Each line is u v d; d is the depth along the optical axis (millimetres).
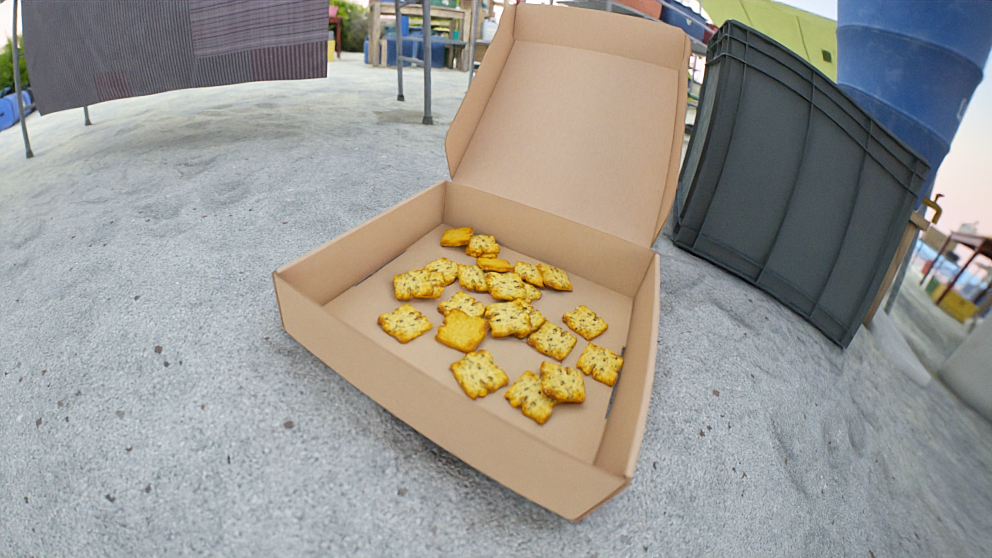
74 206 590
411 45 3373
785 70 222
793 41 1856
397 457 232
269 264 445
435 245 486
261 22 723
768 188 321
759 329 289
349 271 394
